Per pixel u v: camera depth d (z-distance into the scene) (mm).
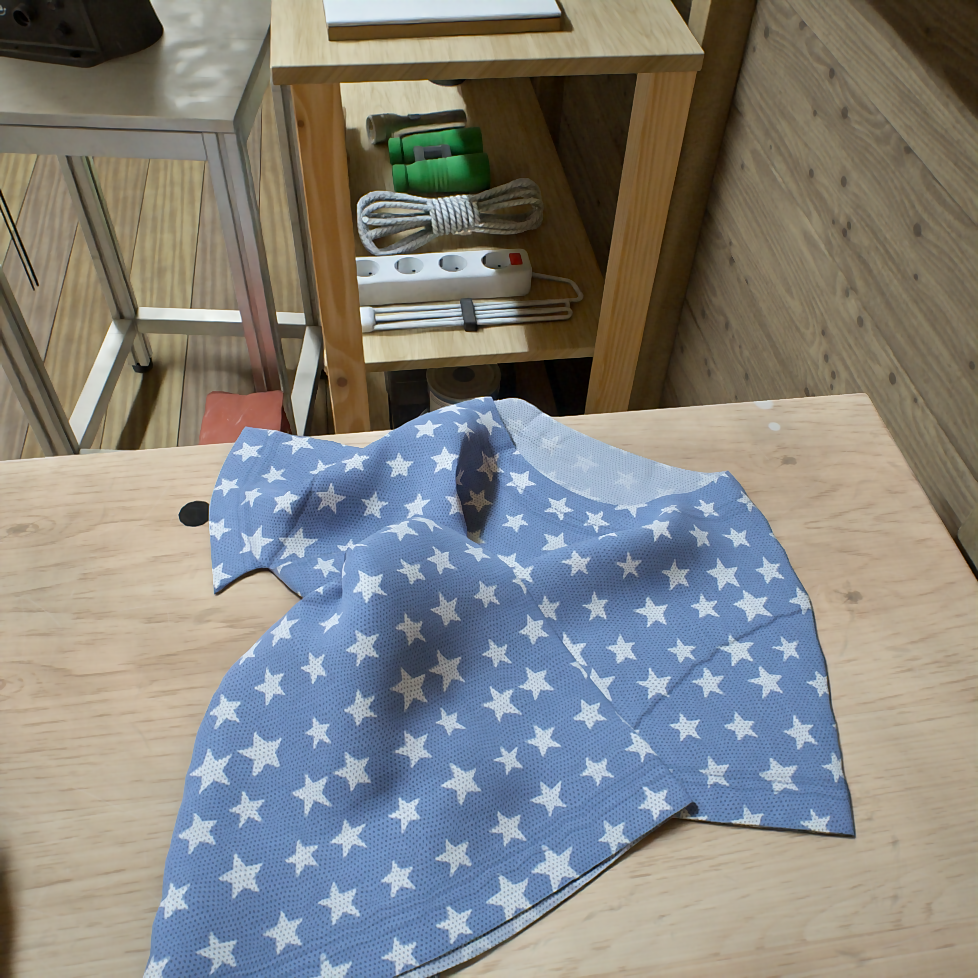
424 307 1224
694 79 898
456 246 1336
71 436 1507
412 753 408
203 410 1803
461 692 435
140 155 1102
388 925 375
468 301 1228
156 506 518
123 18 1138
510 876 391
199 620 471
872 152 688
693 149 961
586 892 391
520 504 525
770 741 436
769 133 852
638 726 439
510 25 876
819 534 522
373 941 371
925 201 630
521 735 429
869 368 718
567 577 476
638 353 1161
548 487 534
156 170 2352
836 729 442
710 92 916
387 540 451
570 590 476
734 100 922
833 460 559
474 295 1250
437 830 394
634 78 1229
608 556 480
